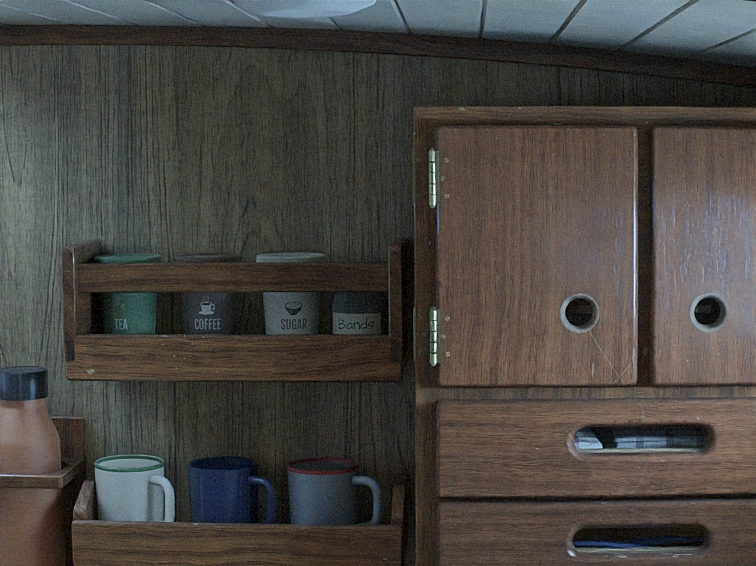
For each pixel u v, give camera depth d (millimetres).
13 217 1729
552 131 1449
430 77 1684
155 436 1737
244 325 1720
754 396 1470
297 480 1643
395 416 1717
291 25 1643
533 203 1456
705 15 1182
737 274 1448
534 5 1242
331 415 1722
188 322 1657
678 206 1447
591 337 1462
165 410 1734
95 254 1694
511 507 1482
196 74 1701
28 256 1731
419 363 1492
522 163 1454
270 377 1596
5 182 1726
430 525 1505
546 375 1468
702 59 1637
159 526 1618
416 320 1489
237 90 1700
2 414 1663
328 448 1725
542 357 1467
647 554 1482
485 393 1490
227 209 1711
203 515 1650
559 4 1216
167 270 1614
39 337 1738
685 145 1441
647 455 1473
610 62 1665
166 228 1717
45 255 1730
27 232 1729
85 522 1625
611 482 1472
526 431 1474
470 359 1472
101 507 1665
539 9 1273
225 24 1655
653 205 1451
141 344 1603
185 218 1715
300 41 1686
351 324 1637
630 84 1670
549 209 1455
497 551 1485
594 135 1447
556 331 1464
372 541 1603
